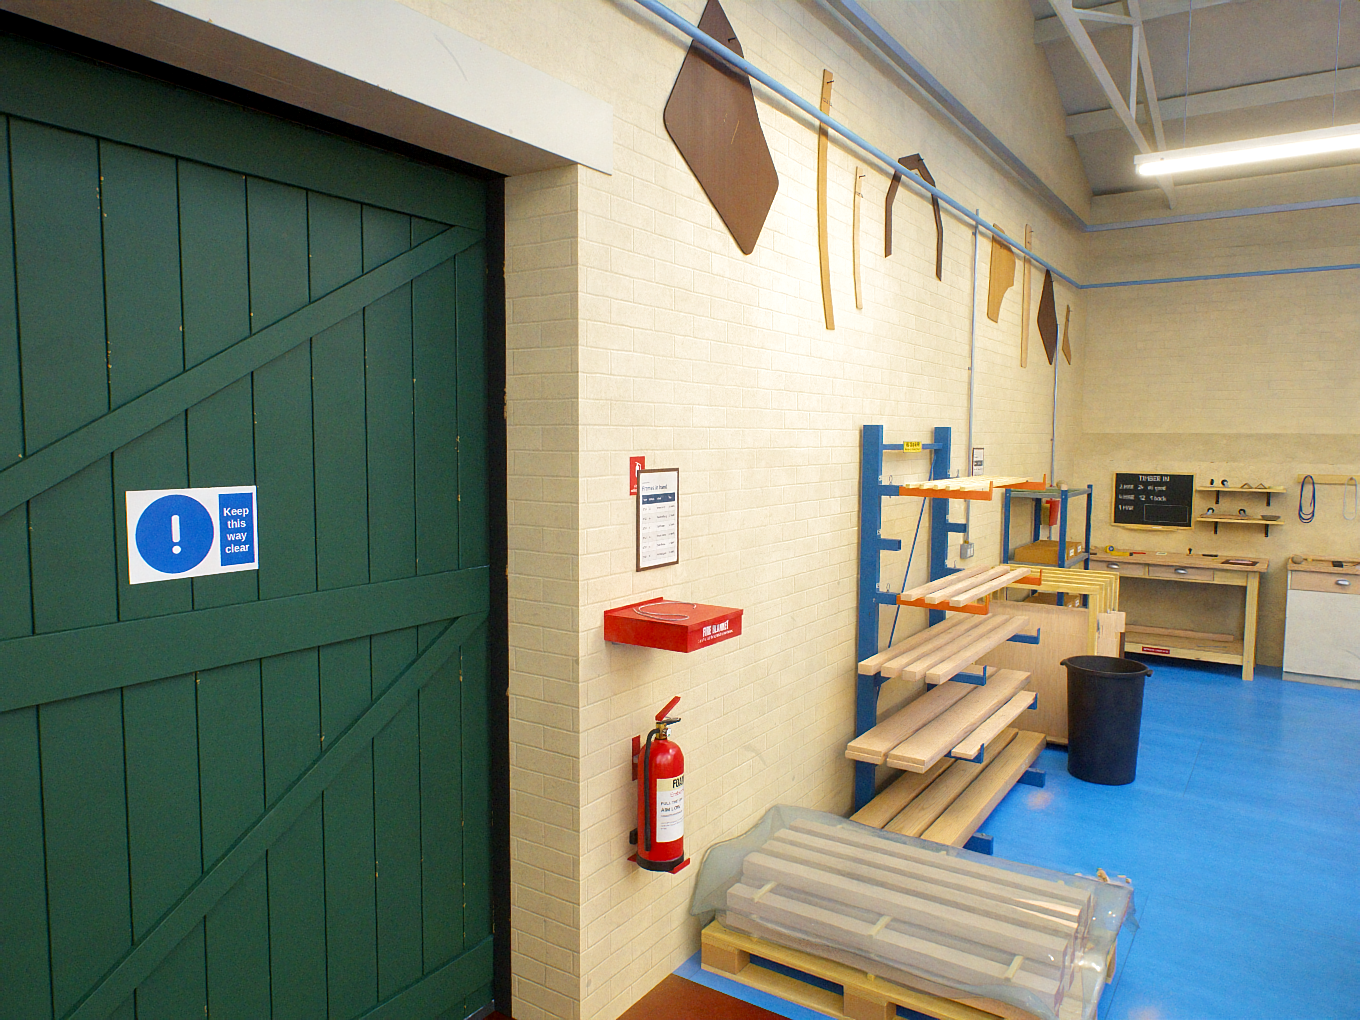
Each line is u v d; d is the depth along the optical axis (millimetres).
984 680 4157
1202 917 3663
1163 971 3291
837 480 4214
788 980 3188
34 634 1902
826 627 4195
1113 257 8441
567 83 2578
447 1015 2913
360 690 2580
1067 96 7328
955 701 4878
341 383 2480
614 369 2828
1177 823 4554
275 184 2295
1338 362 7586
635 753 3012
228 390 2222
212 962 2261
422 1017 2798
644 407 2965
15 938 1906
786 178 3671
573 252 2672
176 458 2128
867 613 4420
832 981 3010
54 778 1951
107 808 2042
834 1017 3014
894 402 4743
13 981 1907
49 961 1968
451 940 2911
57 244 1906
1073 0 6371
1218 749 5641
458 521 2853
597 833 2873
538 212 2734
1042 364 7295
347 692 2545
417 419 2697
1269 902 3784
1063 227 7655
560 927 2869
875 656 4323
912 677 4057
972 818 4213
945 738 4222
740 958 3234
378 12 2056
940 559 5231
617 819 2956
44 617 1920
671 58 2991
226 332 2211
